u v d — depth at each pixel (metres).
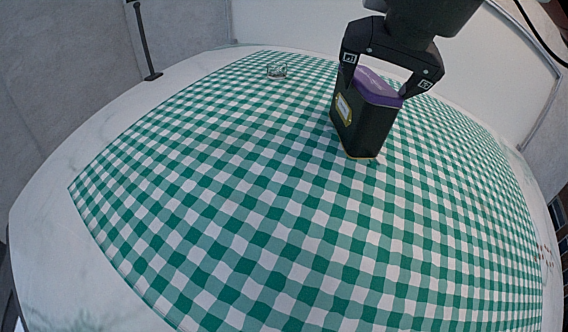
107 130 0.349
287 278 0.171
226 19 0.777
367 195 0.238
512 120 0.366
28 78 0.410
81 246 0.164
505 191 0.228
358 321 0.135
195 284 0.161
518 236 0.143
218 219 0.214
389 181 0.254
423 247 0.181
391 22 0.107
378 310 0.140
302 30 0.713
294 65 0.586
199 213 0.218
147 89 0.494
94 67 0.993
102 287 0.136
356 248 0.190
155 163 0.272
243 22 0.783
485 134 0.411
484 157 0.312
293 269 0.177
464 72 0.445
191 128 0.333
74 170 0.259
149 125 0.347
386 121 0.226
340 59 0.188
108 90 1.243
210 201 0.230
